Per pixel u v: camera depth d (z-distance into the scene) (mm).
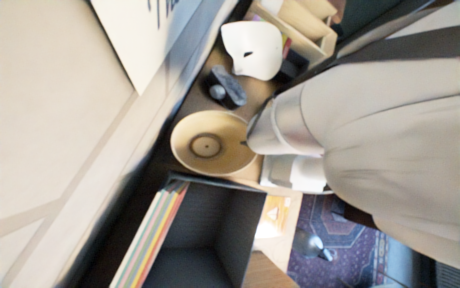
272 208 394
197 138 330
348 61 69
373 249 1801
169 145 316
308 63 488
